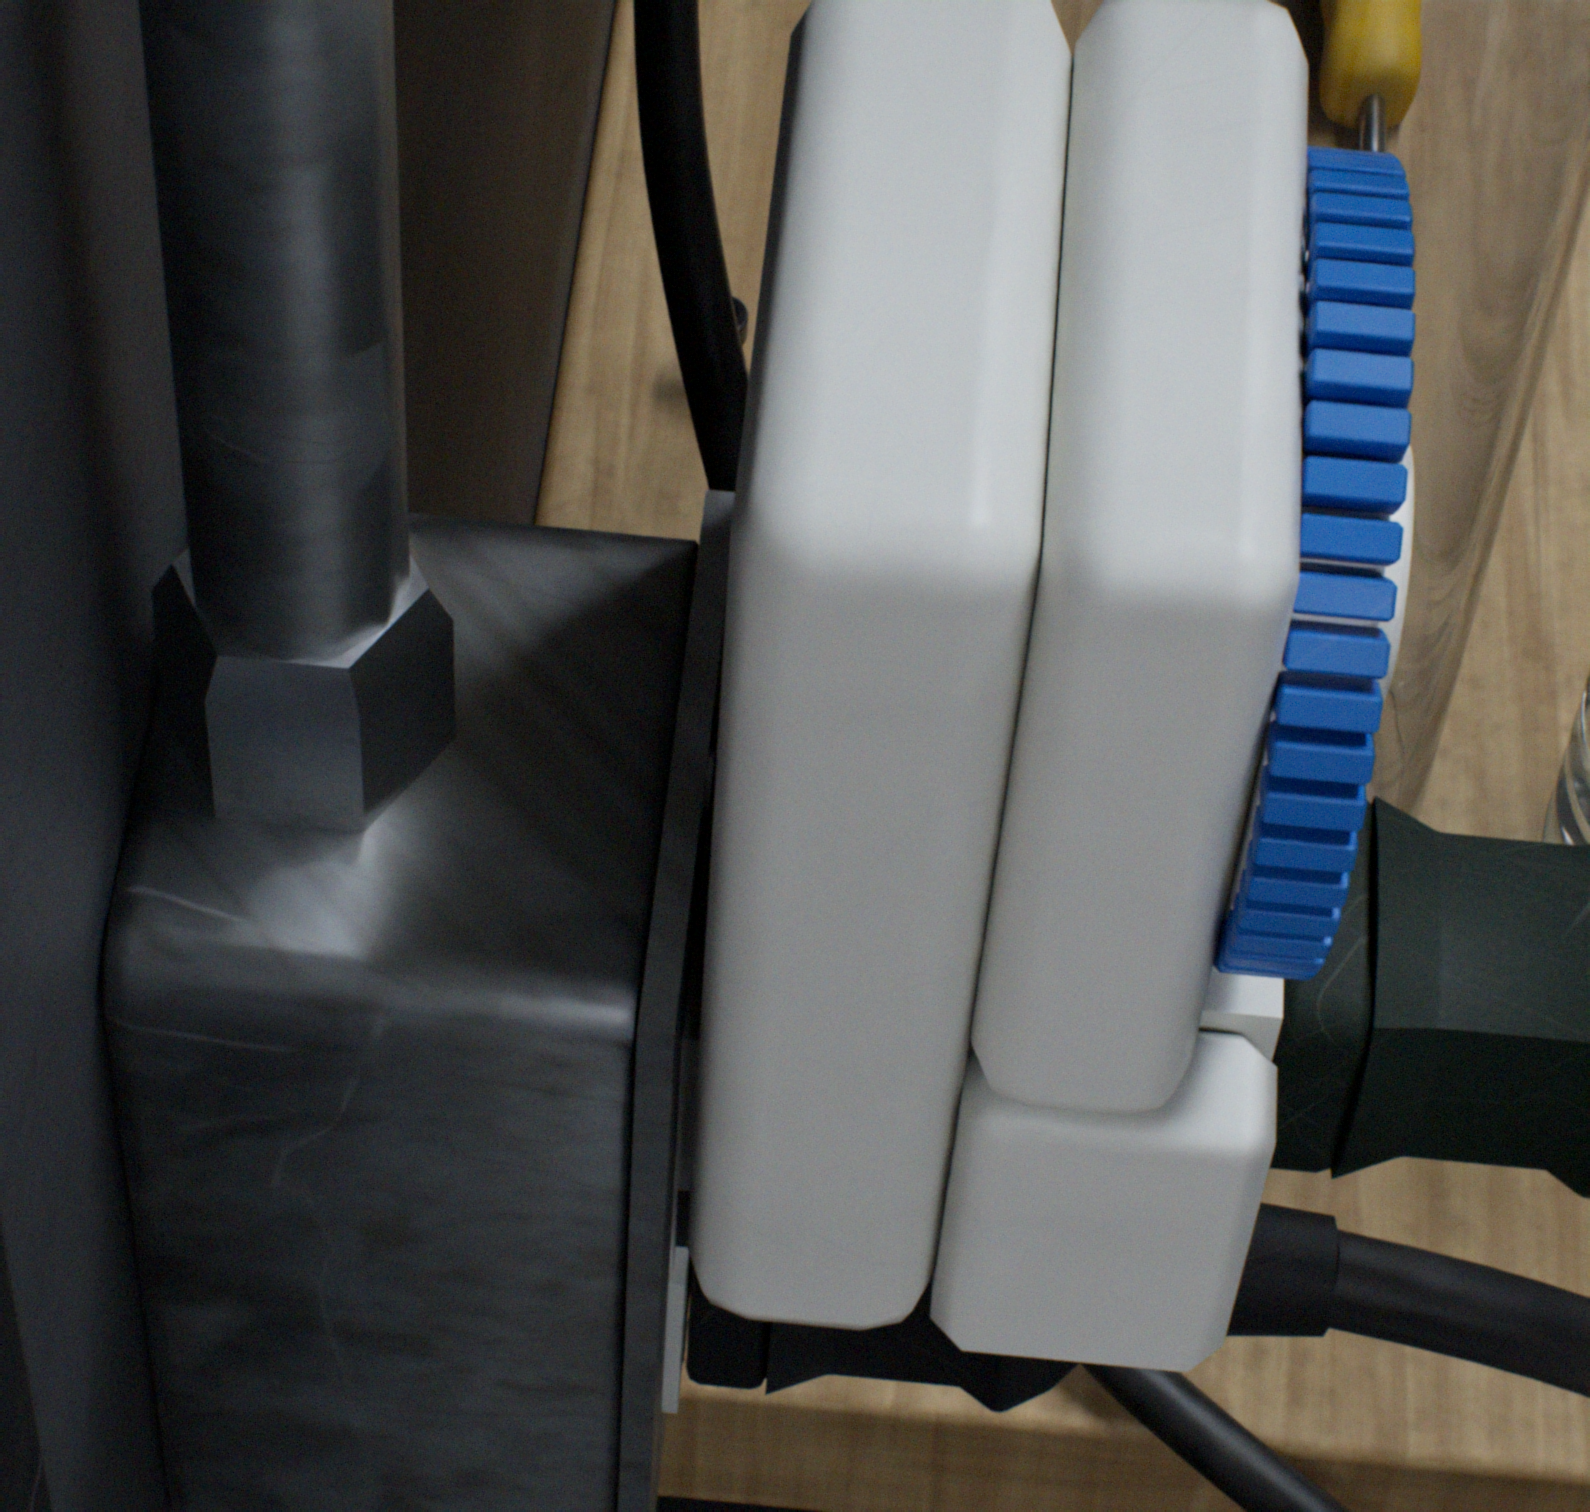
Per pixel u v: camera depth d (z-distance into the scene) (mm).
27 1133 338
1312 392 318
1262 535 306
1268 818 322
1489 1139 388
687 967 374
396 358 335
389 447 341
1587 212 856
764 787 326
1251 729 317
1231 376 313
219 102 305
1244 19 336
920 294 317
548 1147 374
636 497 799
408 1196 382
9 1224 334
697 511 798
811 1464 704
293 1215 386
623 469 803
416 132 541
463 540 388
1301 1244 428
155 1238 391
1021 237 322
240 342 324
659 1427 430
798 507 305
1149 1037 347
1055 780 322
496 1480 422
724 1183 372
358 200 316
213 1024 363
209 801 368
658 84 663
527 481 774
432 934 362
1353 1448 689
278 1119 374
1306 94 338
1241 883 332
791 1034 351
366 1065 366
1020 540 307
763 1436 698
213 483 339
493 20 627
